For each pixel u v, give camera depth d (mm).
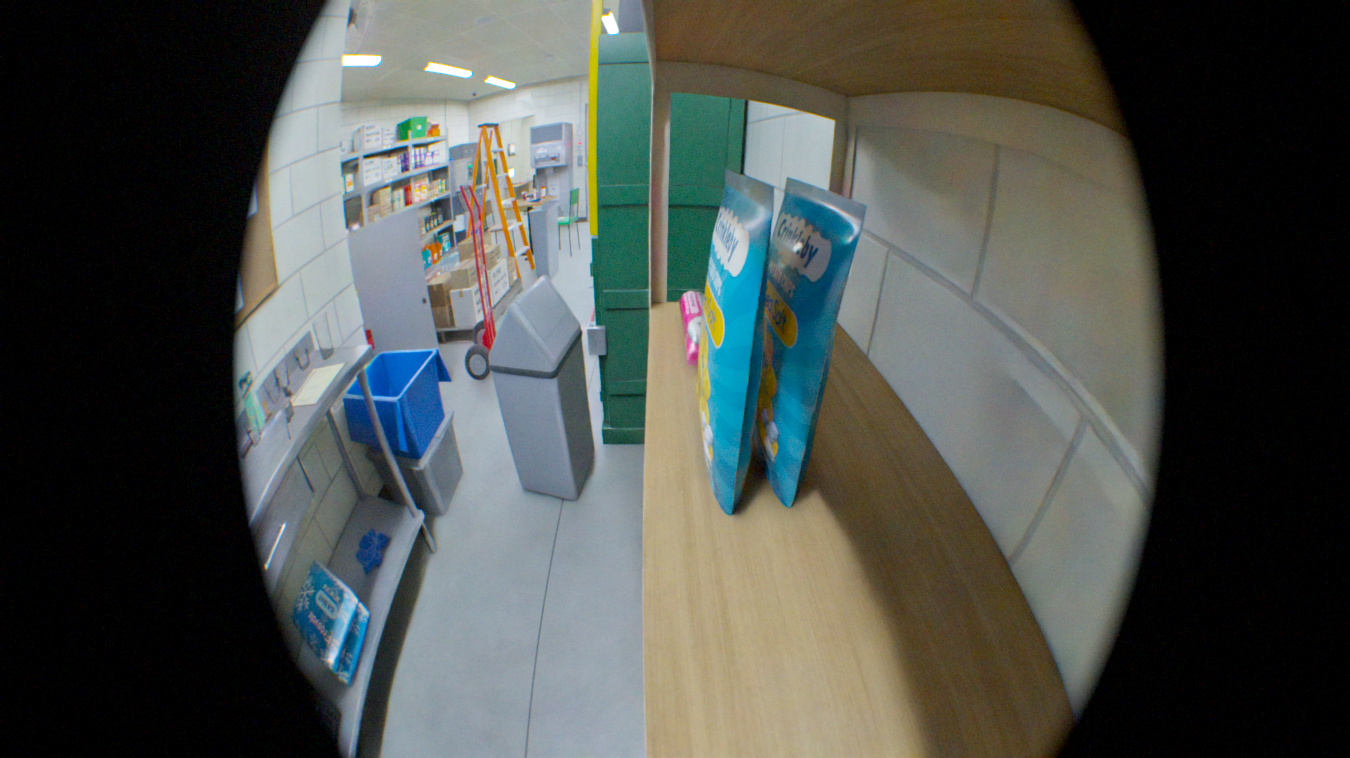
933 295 394
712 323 283
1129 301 82
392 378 1317
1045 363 203
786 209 322
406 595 939
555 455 1454
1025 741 79
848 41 285
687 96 1247
